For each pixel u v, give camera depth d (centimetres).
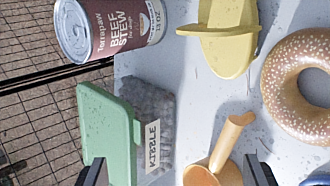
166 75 46.1
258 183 18.3
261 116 36.8
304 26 30.6
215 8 33.8
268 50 33.9
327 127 28.1
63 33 40.6
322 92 31.2
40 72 138.7
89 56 37.5
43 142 306.6
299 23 30.9
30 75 136.0
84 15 35.4
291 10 31.1
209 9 34.4
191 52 41.5
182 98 45.1
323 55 26.7
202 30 31.5
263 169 20.2
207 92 41.5
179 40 42.4
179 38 42.3
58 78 141.3
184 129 46.6
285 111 30.8
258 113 37.0
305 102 31.4
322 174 33.6
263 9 33.0
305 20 30.4
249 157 20.7
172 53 44.0
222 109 40.6
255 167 19.7
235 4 32.1
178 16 41.3
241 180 40.9
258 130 37.7
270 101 31.5
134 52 49.7
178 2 40.7
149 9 40.9
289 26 31.6
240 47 33.1
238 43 33.1
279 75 30.2
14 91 129.9
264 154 38.0
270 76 30.7
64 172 290.2
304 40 27.7
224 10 33.2
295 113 30.5
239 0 31.6
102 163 20.7
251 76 36.3
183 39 41.9
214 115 41.8
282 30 32.3
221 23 33.9
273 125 36.1
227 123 35.4
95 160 21.0
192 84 43.0
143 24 40.4
